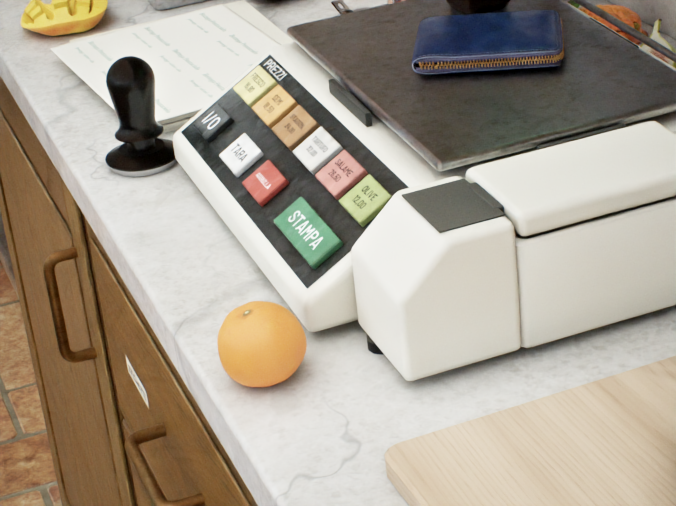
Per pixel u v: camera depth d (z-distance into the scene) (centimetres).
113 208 144.6
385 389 115.7
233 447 114.6
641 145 119.8
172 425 138.7
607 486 100.7
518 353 118.1
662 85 128.4
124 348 152.7
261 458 110.0
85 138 158.3
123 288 146.9
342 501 105.1
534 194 114.8
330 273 120.7
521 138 122.6
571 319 117.1
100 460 188.9
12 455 278.3
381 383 116.4
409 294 111.7
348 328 123.3
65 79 172.0
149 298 131.1
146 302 132.8
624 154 118.8
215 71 165.4
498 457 104.4
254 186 133.4
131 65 147.0
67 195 161.3
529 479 102.1
